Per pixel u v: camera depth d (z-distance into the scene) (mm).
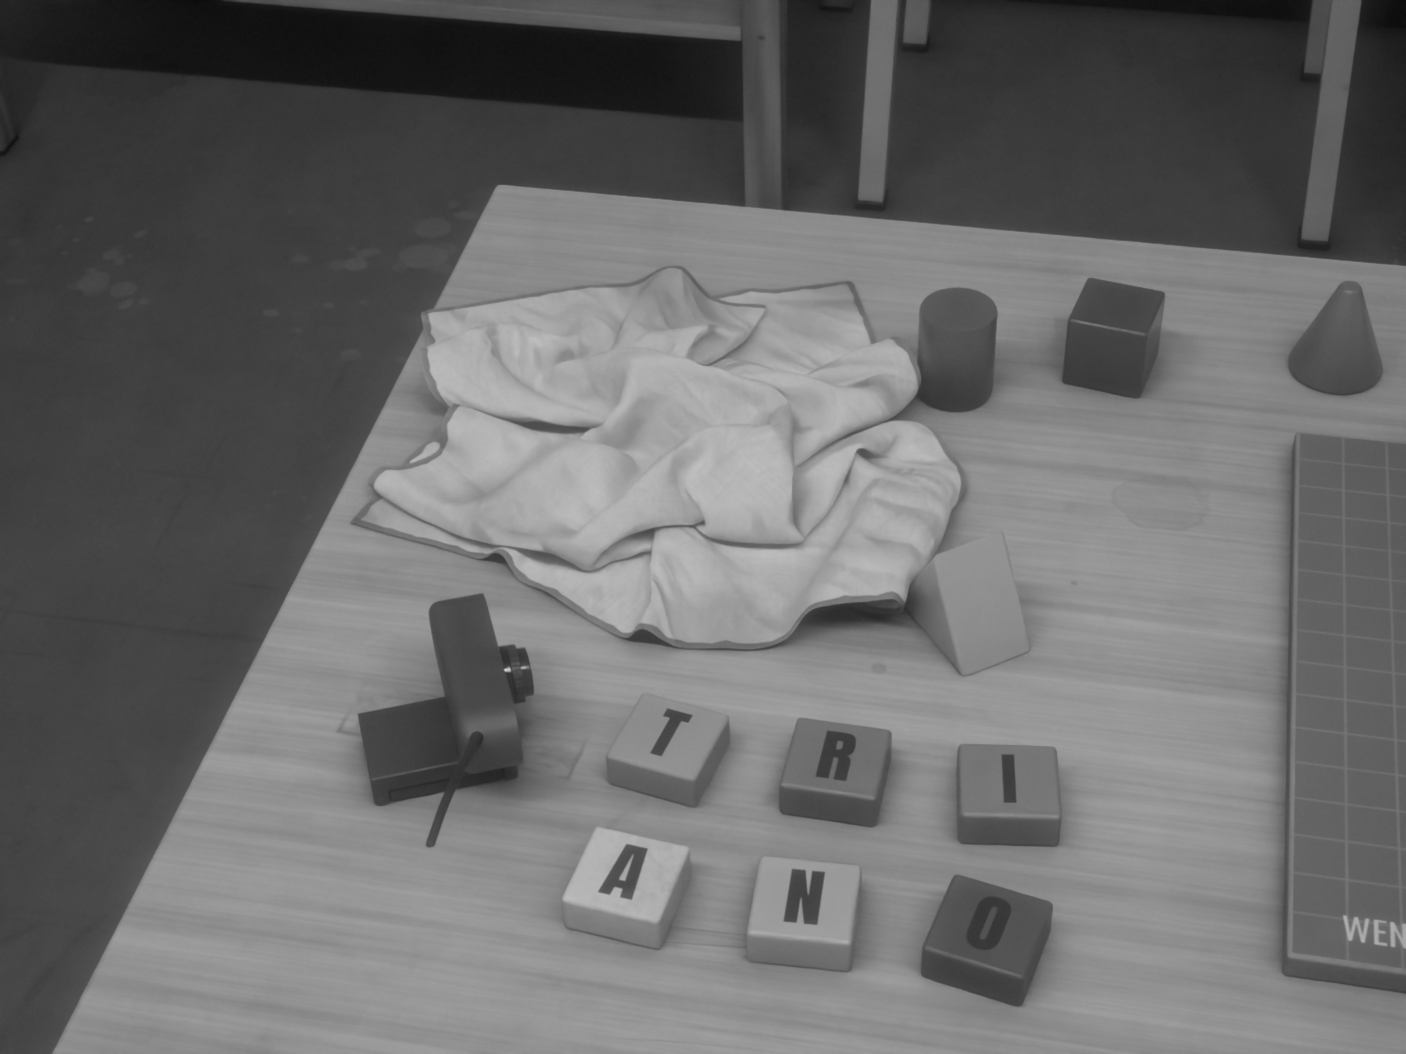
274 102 2946
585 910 862
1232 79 2923
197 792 934
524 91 2950
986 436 1098
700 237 1237
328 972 862
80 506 2332
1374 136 2807
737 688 972
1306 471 1052
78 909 1924
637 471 1078
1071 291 1189
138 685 2129
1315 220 2600
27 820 2003
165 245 2697
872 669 978
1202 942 861
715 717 934
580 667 984
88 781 2037
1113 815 911
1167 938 863
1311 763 913
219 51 3053
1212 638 987
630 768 918
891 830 908
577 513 1048
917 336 1162
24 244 2707
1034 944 840
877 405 1080
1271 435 1093
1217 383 1125
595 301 1186
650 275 1194
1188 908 874
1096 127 2843
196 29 3102
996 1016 838
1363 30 3010
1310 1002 839
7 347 2548
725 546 1039
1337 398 1113
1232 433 1095
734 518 1026
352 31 3086
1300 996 841
